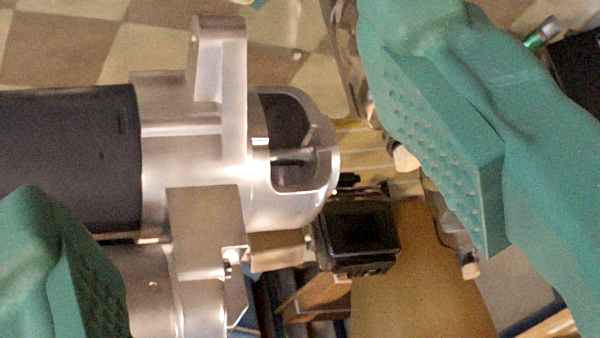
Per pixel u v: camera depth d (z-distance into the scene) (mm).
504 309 2423
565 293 89
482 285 2531
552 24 430
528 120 93
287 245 616
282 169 464
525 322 1877
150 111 363
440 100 97
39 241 100
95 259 114
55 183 344
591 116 89
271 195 391
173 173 362
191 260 350
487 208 95
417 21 102
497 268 2467
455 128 93
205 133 368
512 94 96
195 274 349
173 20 1771
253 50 1961
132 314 328
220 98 369
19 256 100
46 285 101
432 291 580
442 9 102
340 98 2279
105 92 370
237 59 364
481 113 94
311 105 426
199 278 350
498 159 89
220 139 371
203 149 367
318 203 408
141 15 1723
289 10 1841
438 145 99
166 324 334
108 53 1821
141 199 365
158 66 1924
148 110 362
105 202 358
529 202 87
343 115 2376
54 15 1633
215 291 350
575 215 81
